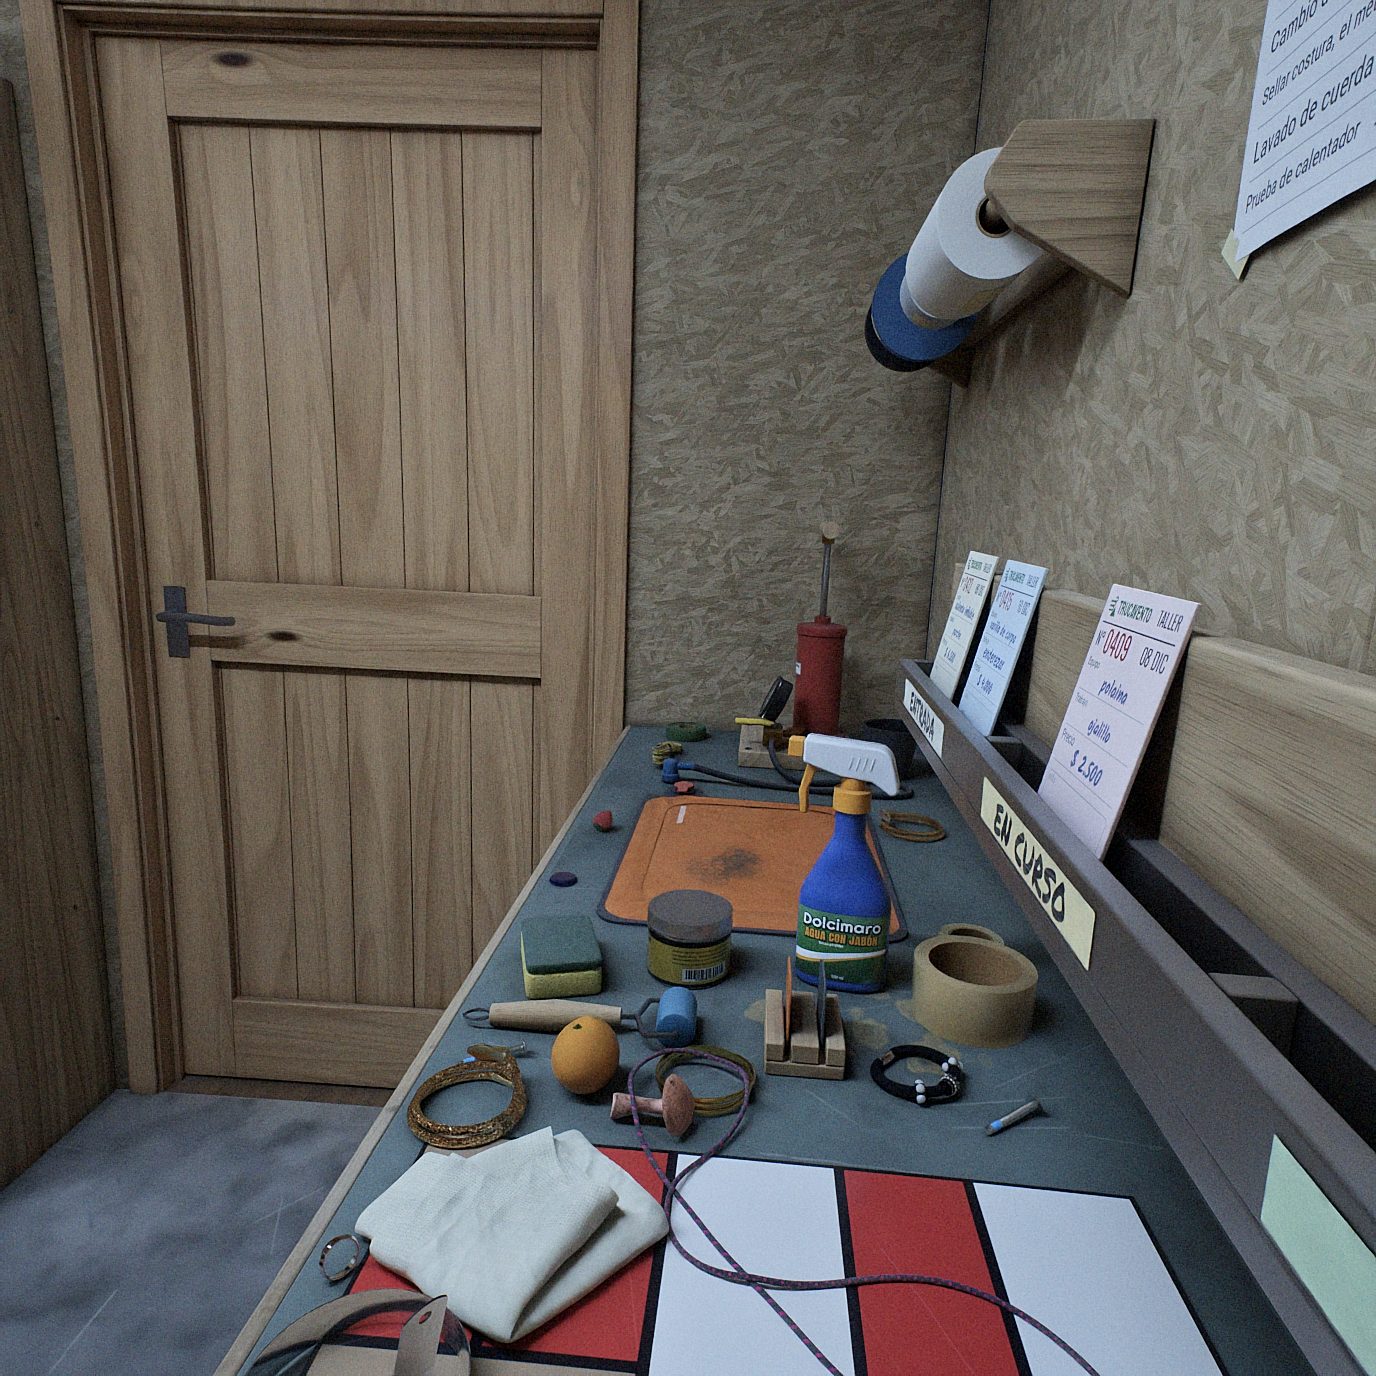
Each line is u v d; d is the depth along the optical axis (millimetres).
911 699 704
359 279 1741
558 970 801
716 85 1559
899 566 1688
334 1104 2002
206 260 1757
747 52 1546
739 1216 570
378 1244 522
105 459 1761
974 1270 539
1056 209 818
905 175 1563
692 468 1683
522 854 1942
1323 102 549
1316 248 552
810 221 1588
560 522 1777
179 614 1809
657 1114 646
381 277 1737
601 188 1604
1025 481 1125
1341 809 257
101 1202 1726
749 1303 510
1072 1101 697
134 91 1689
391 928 2000
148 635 1872
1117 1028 293
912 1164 623
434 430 1784
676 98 1568
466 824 1939
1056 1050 761
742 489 1683
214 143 1715
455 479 1799
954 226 897
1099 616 443
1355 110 517
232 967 2033
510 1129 635
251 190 1726
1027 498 1112
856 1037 766
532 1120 651
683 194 1595
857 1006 813
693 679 1760
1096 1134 662
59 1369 1414
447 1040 741
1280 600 563
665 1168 607
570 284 1691
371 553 1841
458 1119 650
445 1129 619
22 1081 1776
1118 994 293
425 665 1855
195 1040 2066
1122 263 822
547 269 1689
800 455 1664
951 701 667
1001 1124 659
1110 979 300
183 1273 1578
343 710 1911
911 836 1238
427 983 2019
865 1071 721
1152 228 792
